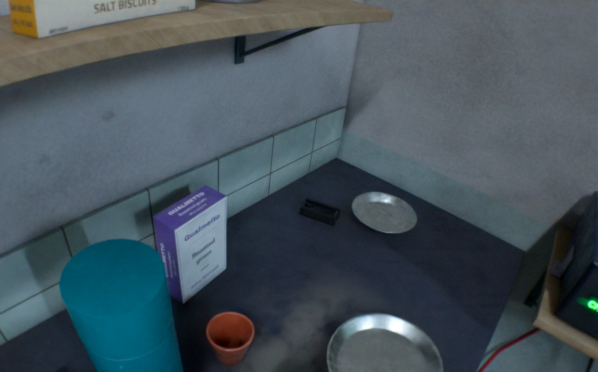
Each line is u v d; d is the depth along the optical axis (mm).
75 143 473
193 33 290
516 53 668
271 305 615
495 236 818
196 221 545
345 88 957
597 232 494
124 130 526
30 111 405
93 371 472
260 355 533
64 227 500
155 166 601
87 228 530
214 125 665
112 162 533
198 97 608
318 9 412
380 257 734
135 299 274
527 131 710
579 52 581
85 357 488
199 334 552
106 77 467
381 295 651
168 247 540
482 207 842
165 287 300
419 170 925
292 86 786
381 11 497
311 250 736
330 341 543
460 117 803
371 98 941
